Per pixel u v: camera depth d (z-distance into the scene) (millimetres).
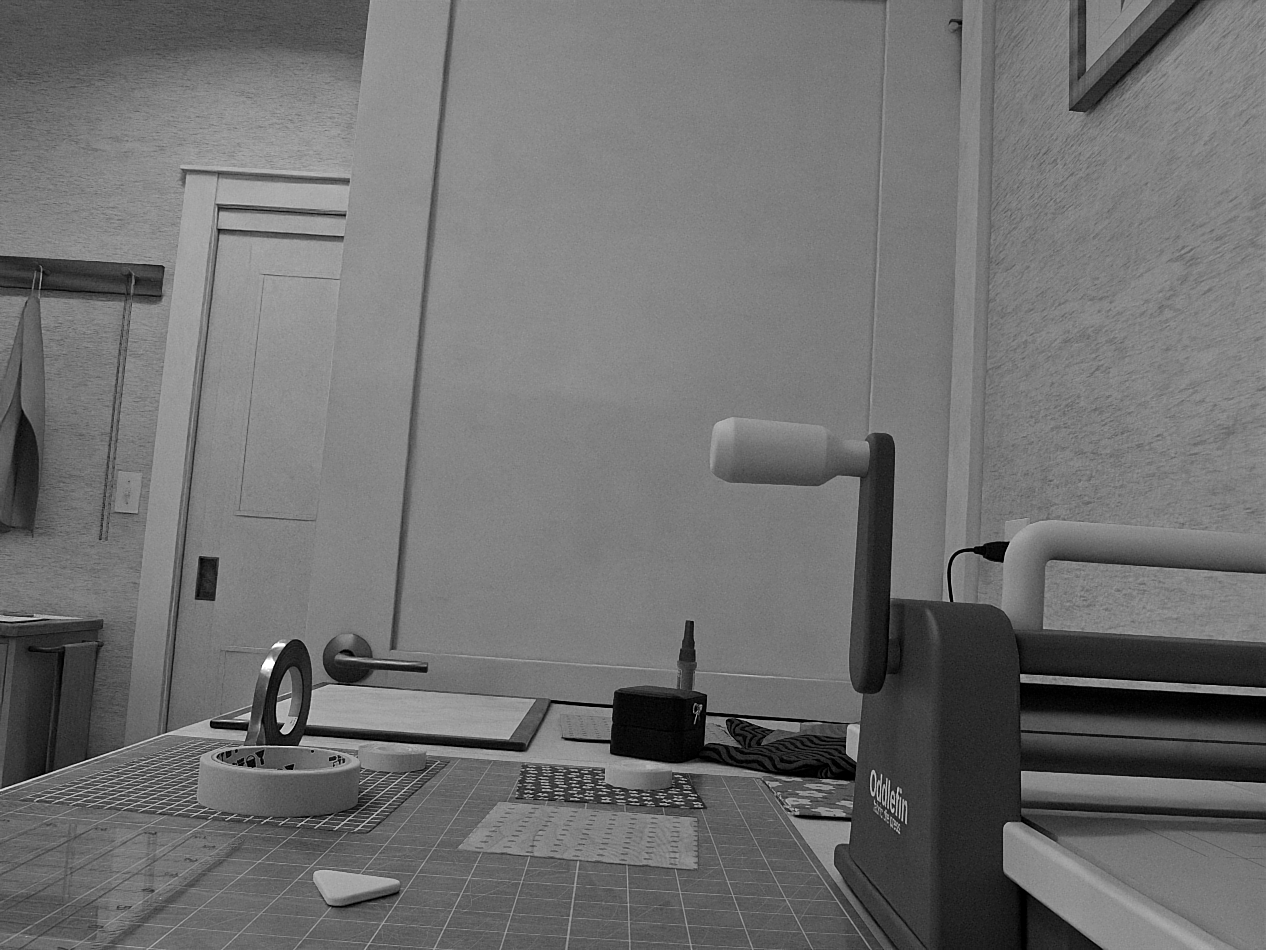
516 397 1497
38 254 3057
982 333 1401
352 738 918
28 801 596
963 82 1511
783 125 1541
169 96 3108
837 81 1548
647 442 1494
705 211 1527
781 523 1487
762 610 1475
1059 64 1203
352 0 3144
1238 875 355
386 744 810
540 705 1198
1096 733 454
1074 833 411
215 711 2967
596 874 543
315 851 546
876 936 479
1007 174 1360
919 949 409
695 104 1541
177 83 3112
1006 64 1388
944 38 1546
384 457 1475
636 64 1546
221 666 2978
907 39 1544
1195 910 310
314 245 3097
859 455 475
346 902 462
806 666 1469
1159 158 952
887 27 1546
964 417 1414
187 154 3092
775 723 1243
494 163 1528
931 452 1488
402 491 1471
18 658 2531
